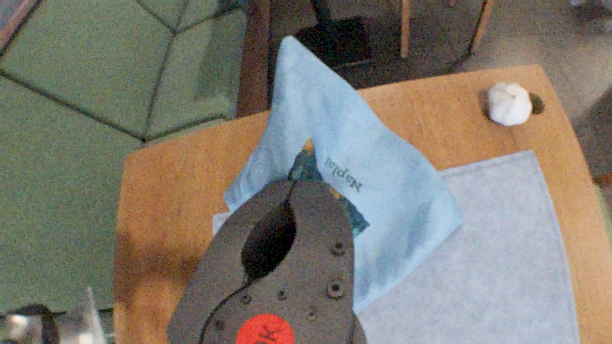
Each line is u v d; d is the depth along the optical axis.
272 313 0.071
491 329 0.171
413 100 0.268
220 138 0.331
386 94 0.280
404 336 0.194
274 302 0.074
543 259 0.174
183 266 0.286
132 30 0.785
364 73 1.175
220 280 0.082
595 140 0.731
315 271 0.083
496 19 1.059
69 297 0.447
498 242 0.195
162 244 0.306
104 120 0.675
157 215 0.325
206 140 0.338
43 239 0.425
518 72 0.238
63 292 0.436
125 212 0.350
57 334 0.236
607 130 0.717
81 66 0.583
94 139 0.621
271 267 0.127
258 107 1.060
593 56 0.820
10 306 0.304
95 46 0.630
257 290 0.078
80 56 0.578
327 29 1.138
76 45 0.562
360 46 1.201
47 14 0.456
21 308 0.208
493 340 0.167
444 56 1.080
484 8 0.784
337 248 0.088
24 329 0.190
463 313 0.185
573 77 0.837
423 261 0.212
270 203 0.124
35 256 0.395
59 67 0.511
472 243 0.203
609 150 0.694
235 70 0.848
